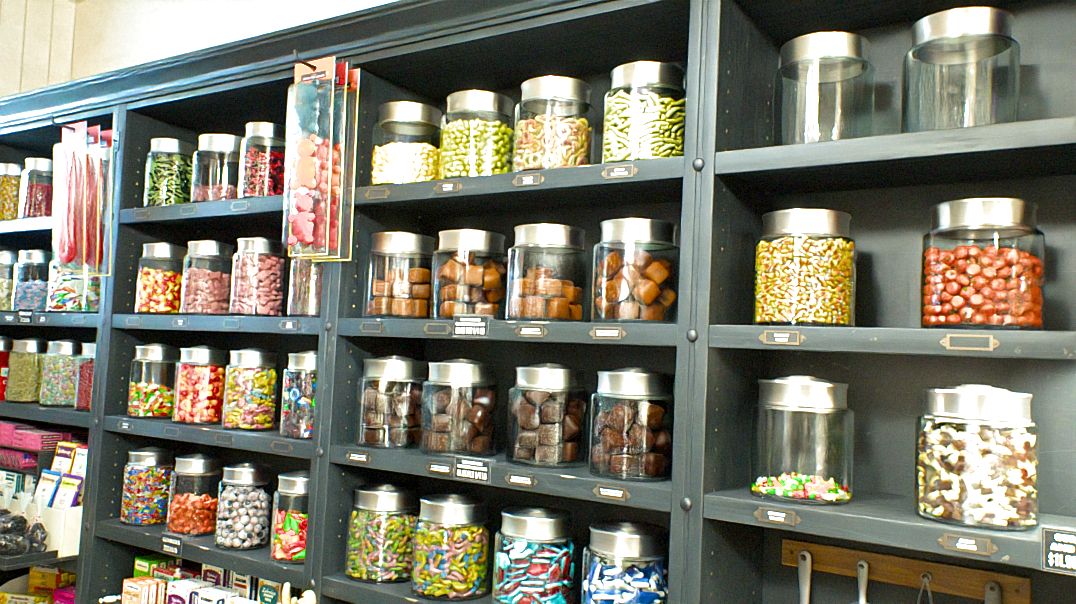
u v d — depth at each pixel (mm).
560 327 1720
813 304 1488
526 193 1920
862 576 1627
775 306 1519
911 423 1643
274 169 2330
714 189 1563
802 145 1480
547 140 1815
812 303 1489
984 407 1331
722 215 1594
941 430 1402
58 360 2789
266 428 2388
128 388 2626
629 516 1949
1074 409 1504
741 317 1674
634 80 1713
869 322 1698
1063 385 1516
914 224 1666
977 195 1611
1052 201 1545
